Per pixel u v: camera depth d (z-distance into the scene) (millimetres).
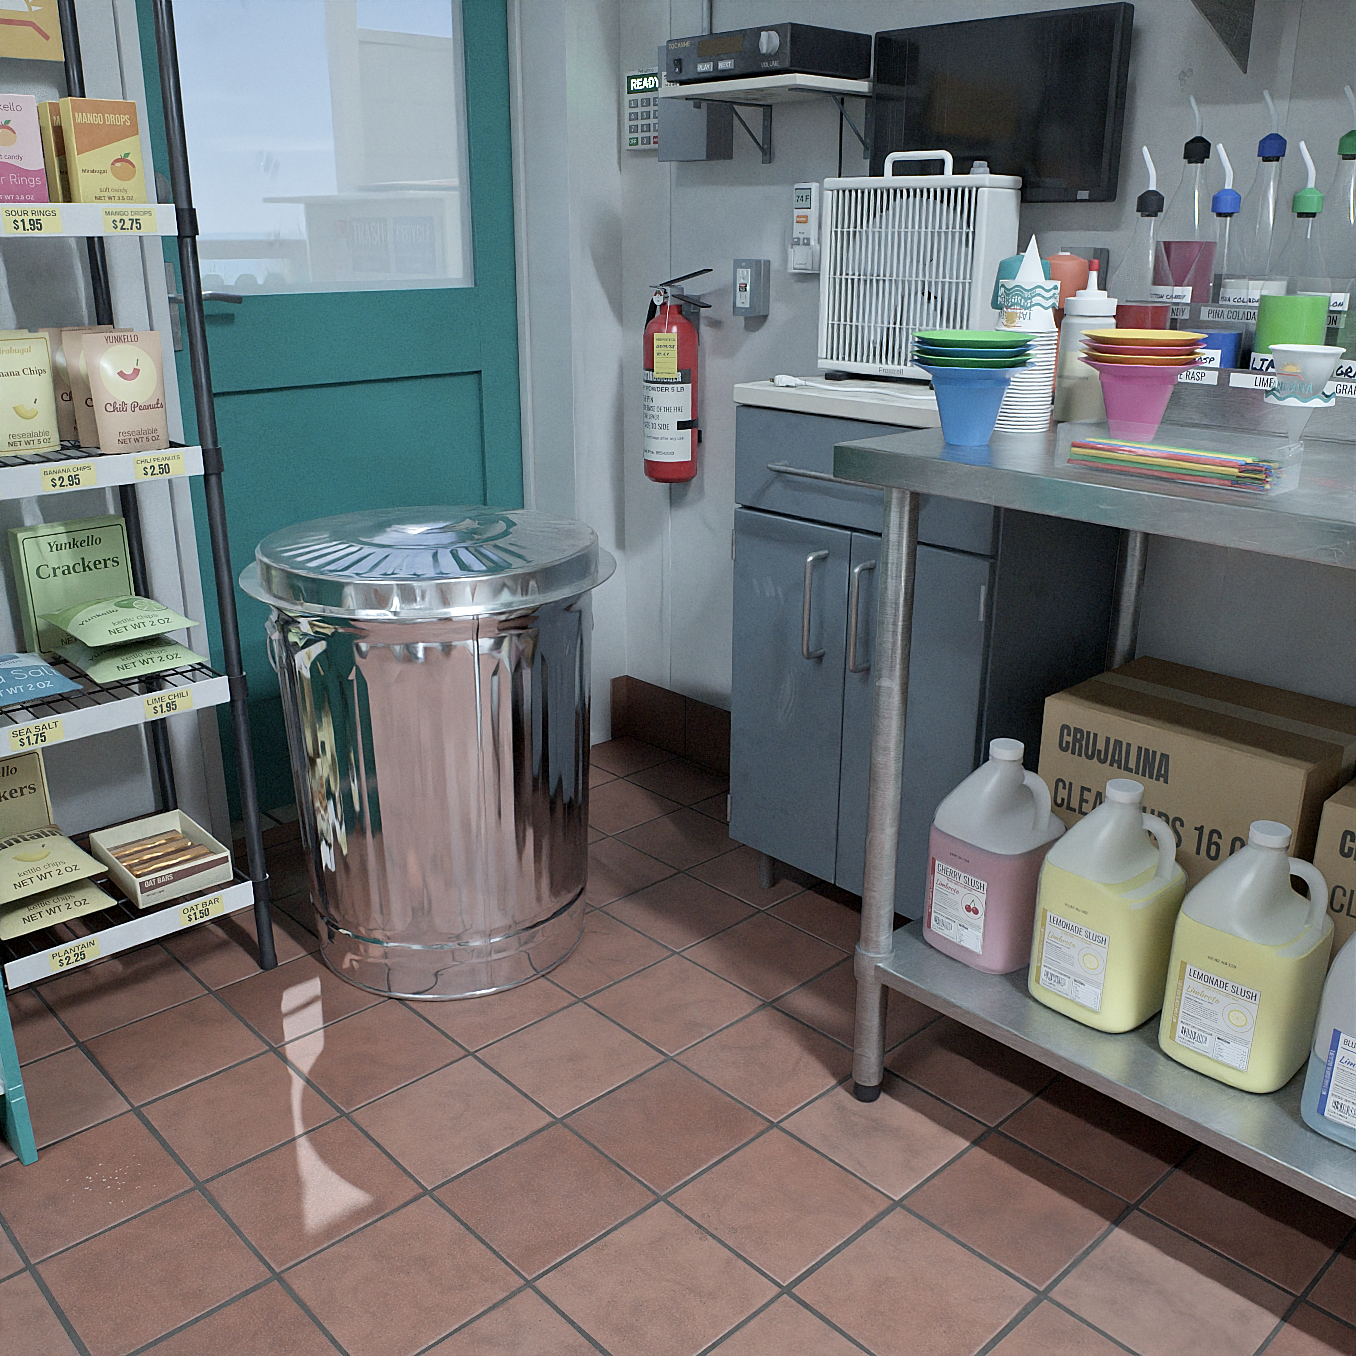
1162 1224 1569
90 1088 1810
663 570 2868
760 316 2501
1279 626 1902
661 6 2507
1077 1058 1510
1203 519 1197
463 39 2560
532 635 1873
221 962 2126
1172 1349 1388
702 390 2660
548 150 2612
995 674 1878
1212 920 1427
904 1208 1597
